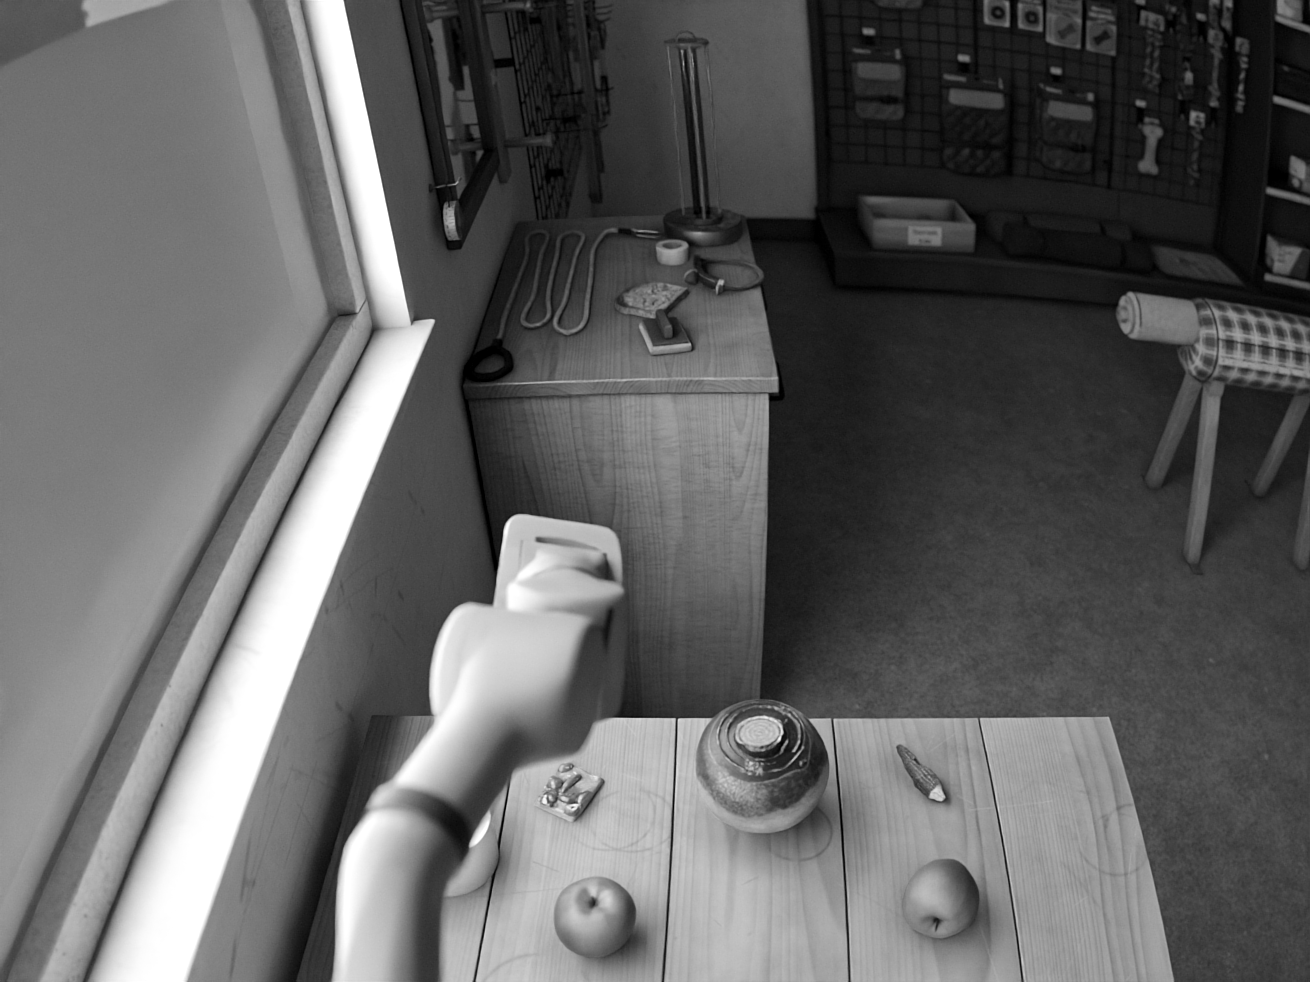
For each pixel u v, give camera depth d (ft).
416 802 1.306
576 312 5.707
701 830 3.106
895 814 3.010
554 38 6.240
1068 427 8.694
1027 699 6.492
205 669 2.931
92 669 8.275
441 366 4.912
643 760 3.340
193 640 2.857
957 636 7.027
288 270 4.258
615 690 1.855
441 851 1.288
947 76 9.627
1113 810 2.831
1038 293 10.529
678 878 2.998
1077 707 6.350
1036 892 2.701
